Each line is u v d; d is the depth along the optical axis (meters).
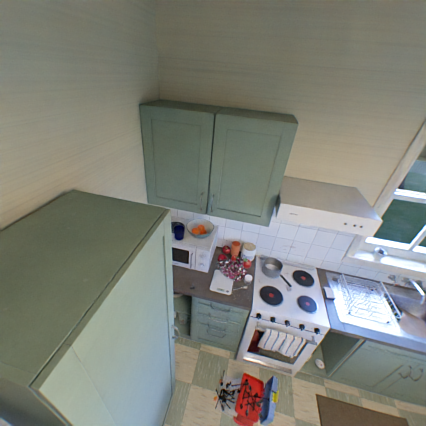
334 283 1.856
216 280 1.763
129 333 0.685
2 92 0.612
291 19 1.161
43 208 0.767
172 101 1.485
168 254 0.908
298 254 1.959
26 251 0.594
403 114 1.266
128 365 0.729
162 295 0.964
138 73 1.224
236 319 1.778
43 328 0.430
